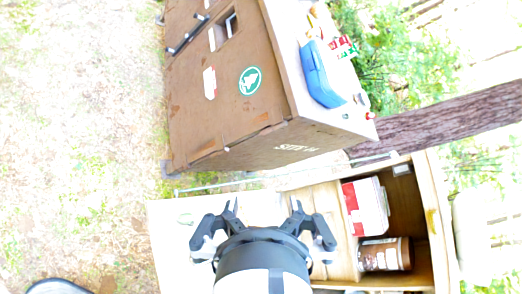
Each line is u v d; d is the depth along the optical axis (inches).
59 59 34.55
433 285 14.06
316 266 22.87
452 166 242.79
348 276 20.33
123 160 40.43
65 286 24.34
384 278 18.53
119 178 38.97
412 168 27.88
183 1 42.04
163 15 52.57
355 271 19.65
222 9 32.21
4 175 24.98
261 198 23.28
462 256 14.97
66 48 35.83
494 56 591.09
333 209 21.91
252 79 27.30
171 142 41.41
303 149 41.39
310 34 29.87
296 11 31.72
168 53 44.63
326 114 26.33
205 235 8.46
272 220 23.51
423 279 15.65
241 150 34.08
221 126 31.22
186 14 40.45
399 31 116.28
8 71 27.28
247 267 5.73
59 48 34.79
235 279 5.45
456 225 16.26
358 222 20.13
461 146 255.68
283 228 8.53
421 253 21.56
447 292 12.66
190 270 15.83
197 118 35.43
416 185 27.43
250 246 6.53
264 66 26.02
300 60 25.89
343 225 21.10
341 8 221.53
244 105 28.21
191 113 36.74
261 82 26.29
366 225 19.60
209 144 33.04
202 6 36.43
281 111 24.31
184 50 39.71
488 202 279.20
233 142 29.80
